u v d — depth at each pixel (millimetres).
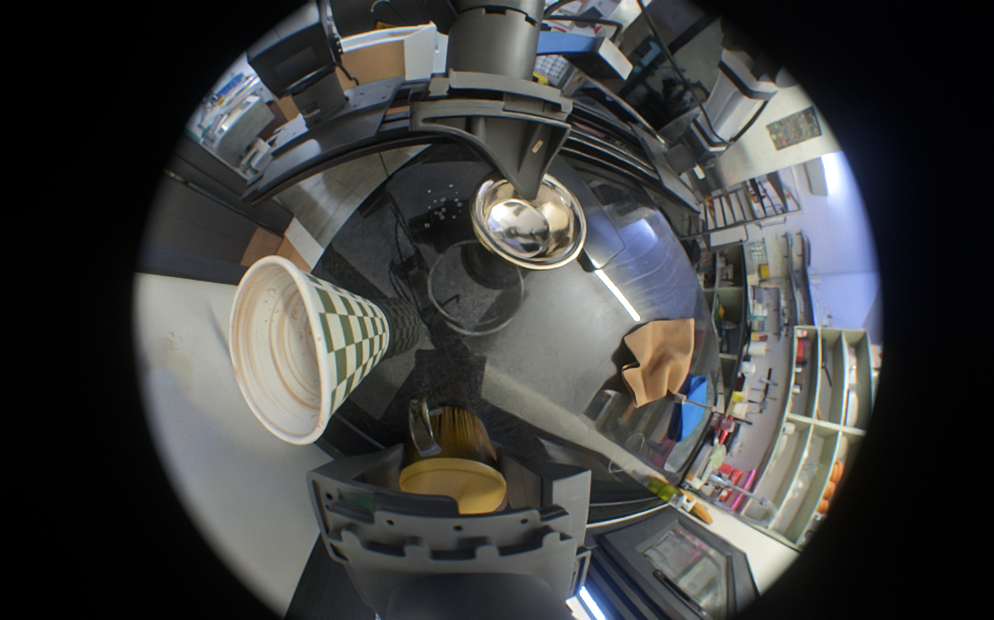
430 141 157
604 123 206
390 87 86
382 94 86
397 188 159
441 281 178
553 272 207
